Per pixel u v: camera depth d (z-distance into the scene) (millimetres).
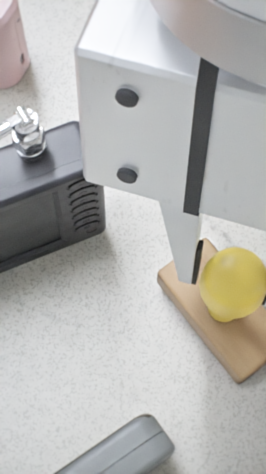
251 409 412
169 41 227
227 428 409
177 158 253
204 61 215
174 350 419
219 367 417
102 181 277
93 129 254
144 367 417
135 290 427
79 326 422
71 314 424
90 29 229
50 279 428
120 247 433
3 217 369
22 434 407
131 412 411
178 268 375
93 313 424
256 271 354
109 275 429
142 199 440
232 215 270
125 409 411
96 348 419
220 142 240
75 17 469
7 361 417
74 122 362
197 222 334
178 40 228
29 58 458
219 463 404
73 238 422
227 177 254
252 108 224
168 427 409
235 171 250
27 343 419
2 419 409
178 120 238
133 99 233
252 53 193
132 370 416
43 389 413
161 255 432
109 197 440
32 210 375
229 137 237
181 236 348
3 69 437
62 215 388
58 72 459
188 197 267
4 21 404
